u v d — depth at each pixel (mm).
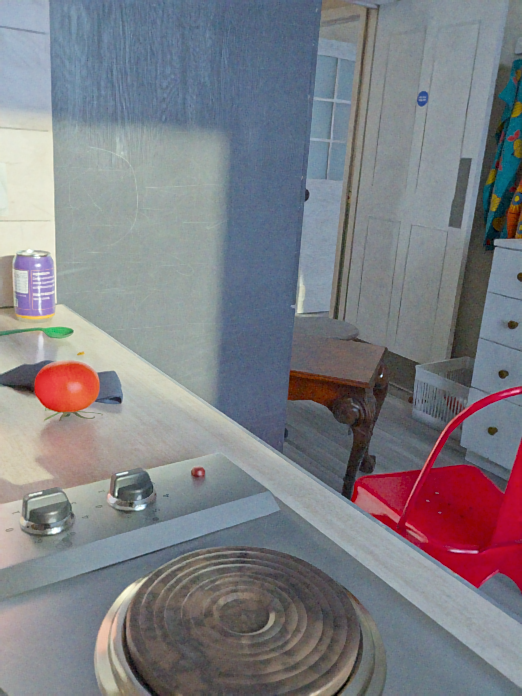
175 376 1399
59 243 1173
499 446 2571
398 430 3028
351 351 2345
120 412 745
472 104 2984
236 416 1530
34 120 1089
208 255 1360
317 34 1363
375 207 3583
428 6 3134
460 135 3058
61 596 436
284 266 1485
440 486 1626
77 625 411
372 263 3650
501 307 2491
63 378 683
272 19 1291
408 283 3437
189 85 1230
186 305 1364
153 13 1153
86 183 1171
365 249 3686
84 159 1156
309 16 1337
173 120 1232
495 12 2834
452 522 1477
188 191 1292
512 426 2511
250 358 1504
